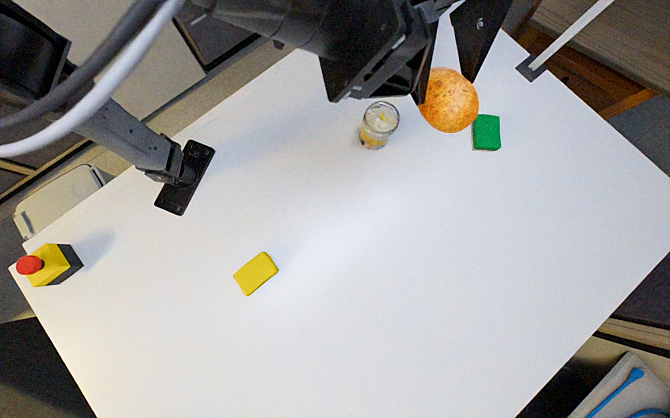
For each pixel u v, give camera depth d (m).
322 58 0.200
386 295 0.566
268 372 0.537
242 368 0.539
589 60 0.750
